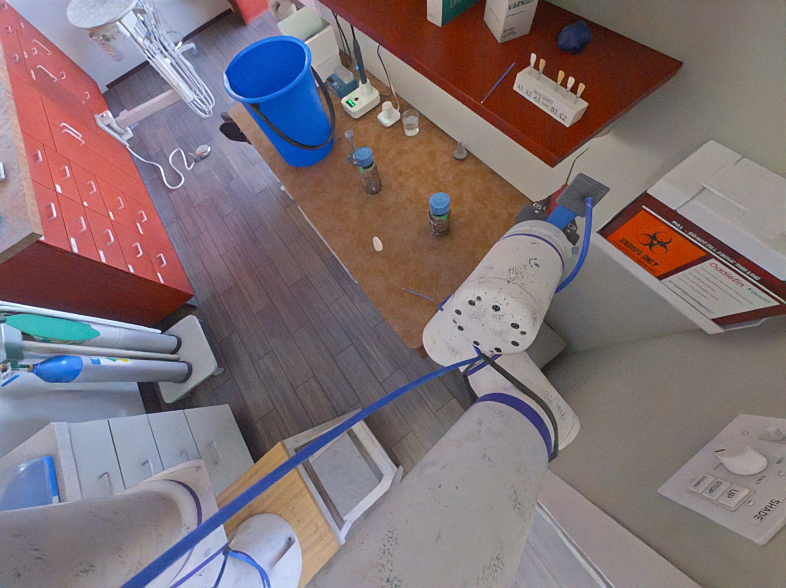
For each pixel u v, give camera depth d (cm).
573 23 43.2
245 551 53.4
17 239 104.6
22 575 16.5
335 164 94.4
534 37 43.6
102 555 23.1
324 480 119.4
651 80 37.4
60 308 133.0
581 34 38.8
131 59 290.7
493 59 43.4
